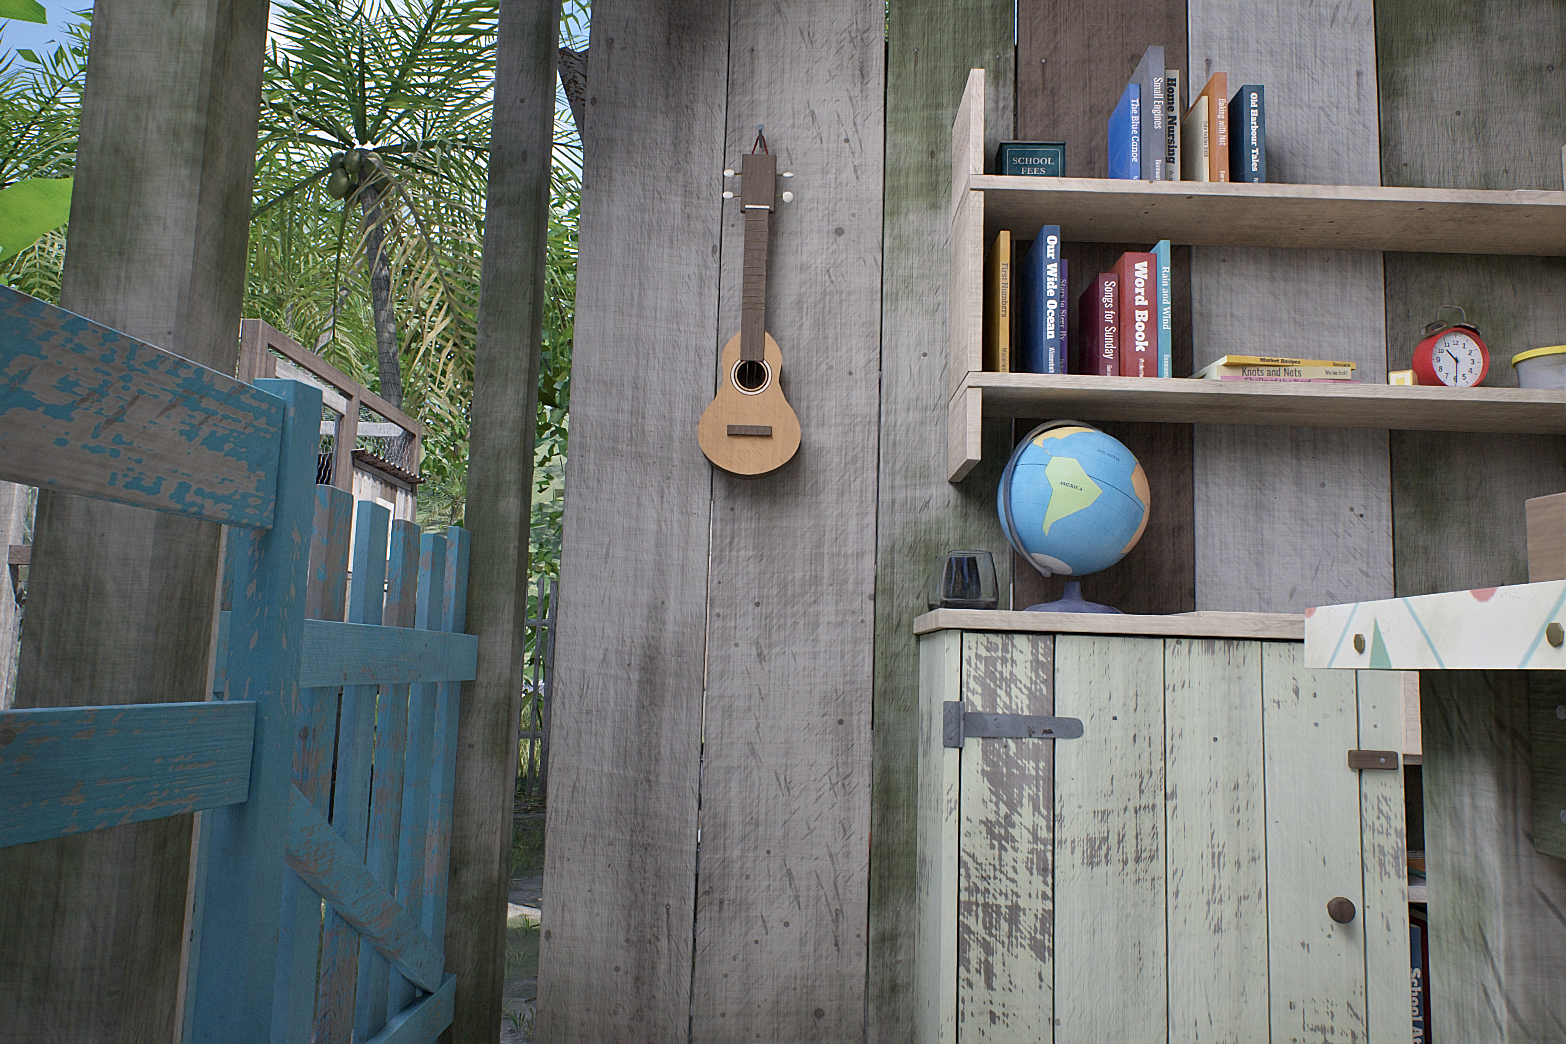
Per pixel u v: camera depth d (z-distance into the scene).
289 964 1.276
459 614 1.882
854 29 2.114
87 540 0.840
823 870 1.925
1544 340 2.038
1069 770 1.634
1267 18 2.114
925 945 1.770
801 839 1.931
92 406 0.645
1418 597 0.548
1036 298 1.897
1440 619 0.529
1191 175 1.992
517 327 1.995
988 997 1.596
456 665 1.791
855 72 2.103
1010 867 1.617
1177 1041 1.588
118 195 0.873
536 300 2.034
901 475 2.009
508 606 1.934
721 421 1.961
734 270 2.056
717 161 2.082
